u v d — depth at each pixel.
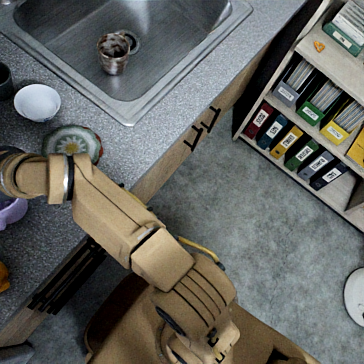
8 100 0.831
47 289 0.823
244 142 2.025
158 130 0.934
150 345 0.737
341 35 1.306
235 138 1.979
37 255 0.749
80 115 0.877
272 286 1.805
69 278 0.965
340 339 1.835
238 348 0.794
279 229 1.922
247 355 0.795
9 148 0.547
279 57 1.878
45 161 0.523
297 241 1.935
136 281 1.267
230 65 1.084
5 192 0.513
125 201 0.471
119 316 1.126
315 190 1.968
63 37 1.106
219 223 1.819
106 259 1.586
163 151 0.920
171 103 0.973
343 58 1.320
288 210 1.979
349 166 1.667
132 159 0.885
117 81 1.119
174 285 0.429
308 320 1.810
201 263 0.447
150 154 0.905
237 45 1.119
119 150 0.882
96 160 0.847
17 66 0.864
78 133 0.851
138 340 0.734
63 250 0.768
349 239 2.053
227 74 1.069
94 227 0.451
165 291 0.424
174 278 0.431
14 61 0.866
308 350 1.760
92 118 0.885
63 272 0.846
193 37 1.274
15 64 0.864
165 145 0.927
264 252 1.850
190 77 1.021
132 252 0.433
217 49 1.087
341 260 1.989
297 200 2.020
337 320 1.864
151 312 0.760
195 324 0.421
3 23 0.885
